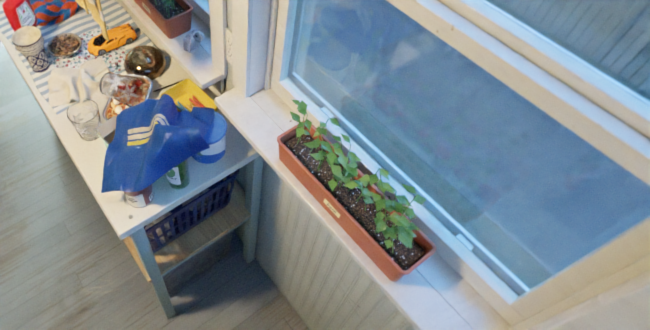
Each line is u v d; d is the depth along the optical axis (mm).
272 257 1845
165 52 1566
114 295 1993
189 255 1589
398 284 981
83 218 2205
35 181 2327
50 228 2178
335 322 1593
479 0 738
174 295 1989
